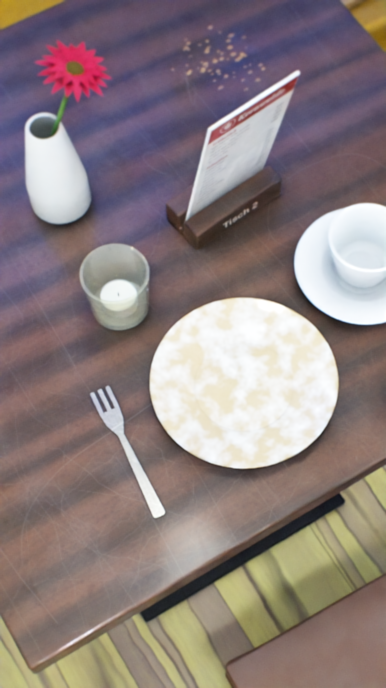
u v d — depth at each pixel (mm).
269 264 1121
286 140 1185
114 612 975
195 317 1076
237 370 1066
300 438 1024
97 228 1139
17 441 1042
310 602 1734
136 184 1162
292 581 1748
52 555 996
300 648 1245
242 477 1027
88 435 1044
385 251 1102
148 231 1138
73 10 1261
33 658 958
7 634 1714
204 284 1112
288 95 985
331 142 1184
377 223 1085
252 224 1141
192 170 1169
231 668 1236
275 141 1185
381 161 1174
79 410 1055
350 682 1230
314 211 1148
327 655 1242
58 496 1019
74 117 1198
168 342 1065
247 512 1012
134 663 1695
